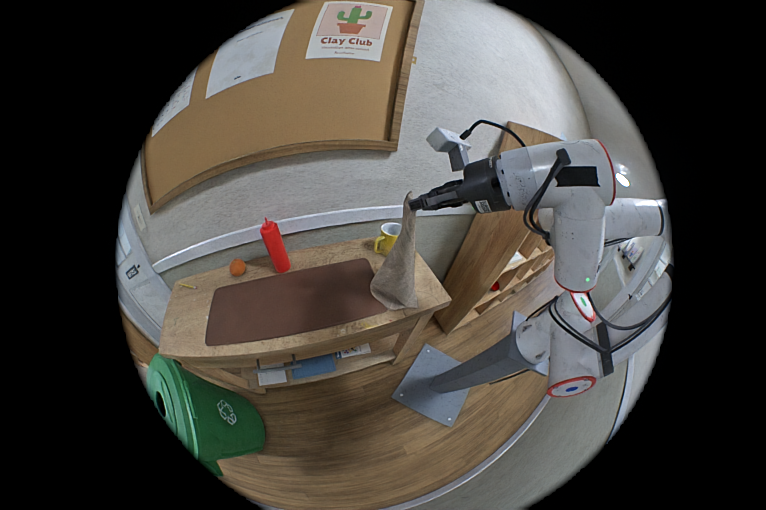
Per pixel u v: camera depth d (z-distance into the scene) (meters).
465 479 0.361
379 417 0.779
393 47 0.195
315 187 0.451
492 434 0.653
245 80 0.114
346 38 0.138
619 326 0.077
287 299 0.403
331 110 0.305
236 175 0.297
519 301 1.631
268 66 0.120
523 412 0.739
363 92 0.295
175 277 0.300
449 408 0.836
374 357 0.896
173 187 0.153
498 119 0.463
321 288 0.451
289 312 0.378
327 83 0.241
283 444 0.473
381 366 1.045
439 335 1.273
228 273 0.414
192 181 0.197
